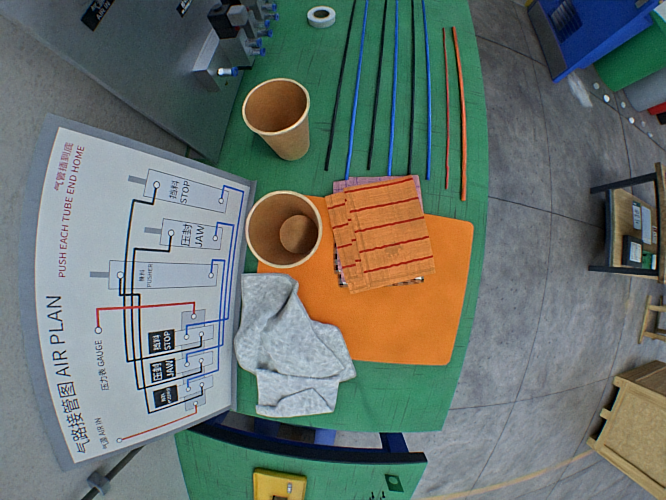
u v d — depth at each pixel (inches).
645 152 49.09
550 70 48.67
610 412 41.40
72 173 6.51
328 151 16.27
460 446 45.87
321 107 16.64
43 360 5.20
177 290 11.86
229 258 15.05
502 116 48.89
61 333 6.19
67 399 5.78
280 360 14.45
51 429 4.62
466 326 16.07
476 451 45.73
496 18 50.35
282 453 15.89
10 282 4.45
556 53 44.03
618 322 46.80
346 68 16.77
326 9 16.25
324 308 15.98
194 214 12.49
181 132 11.41
